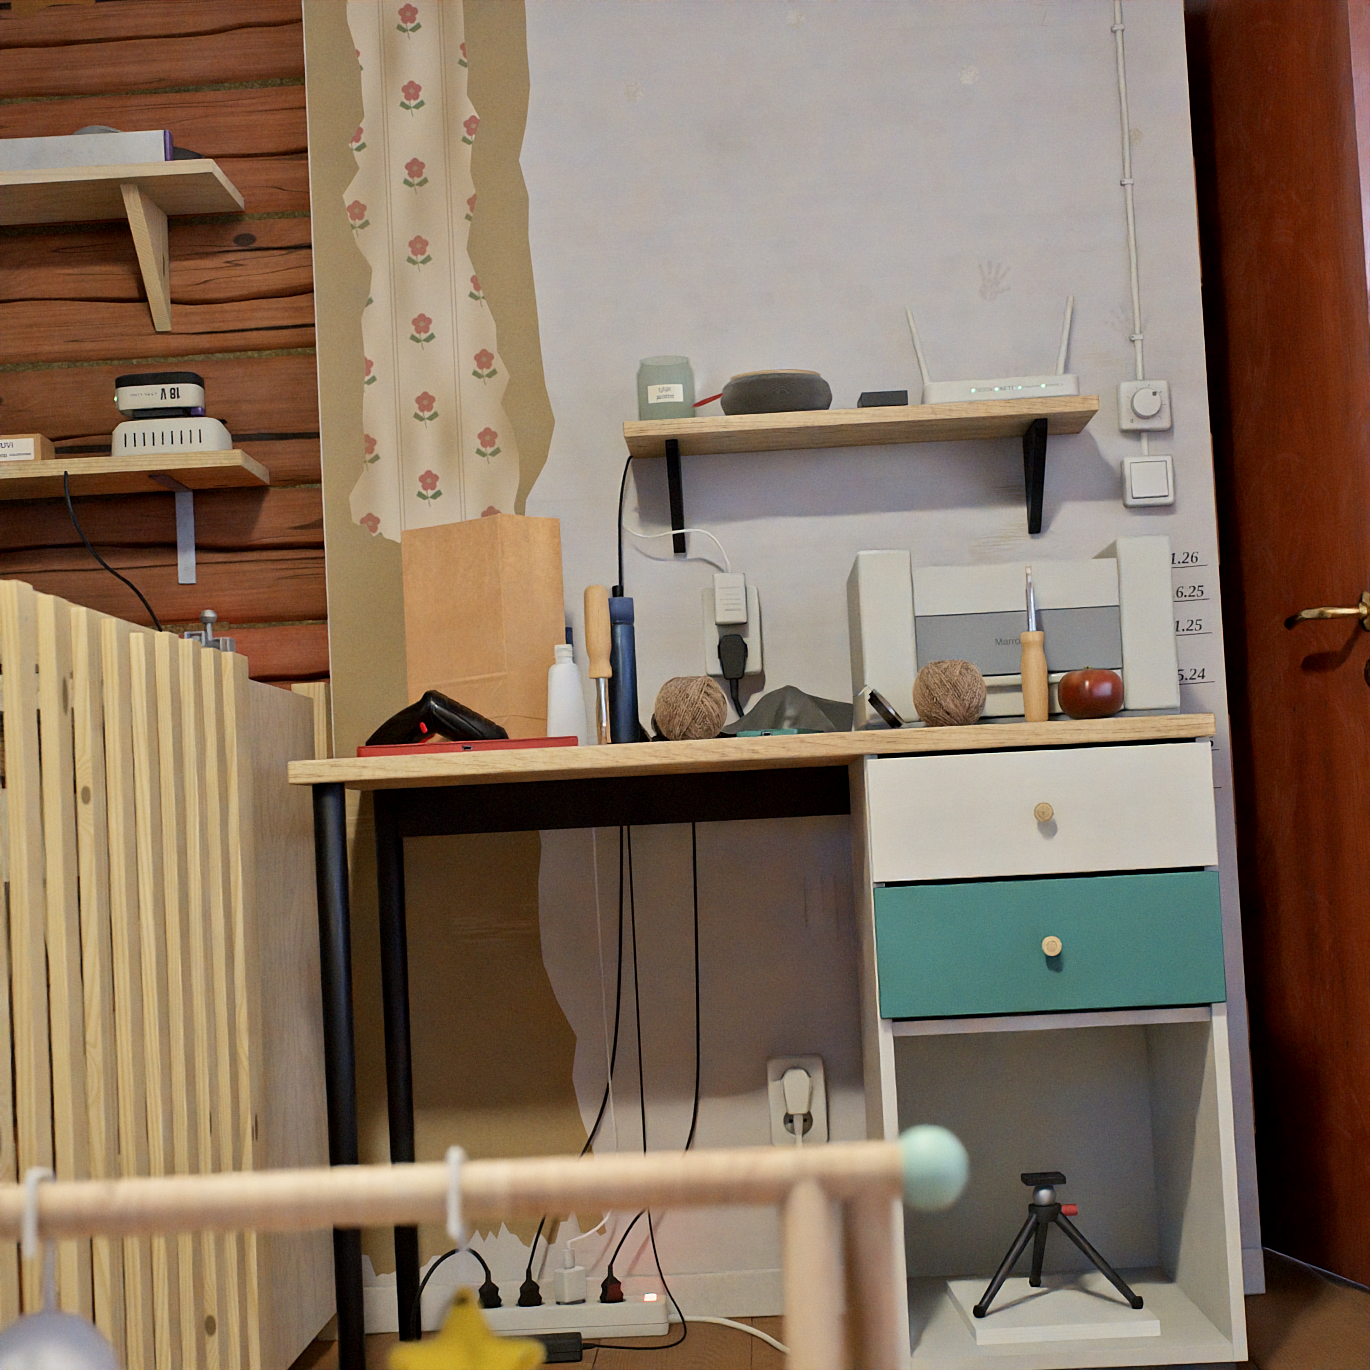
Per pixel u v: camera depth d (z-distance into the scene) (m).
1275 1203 3.396
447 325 3.287
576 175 3.293
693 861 3.225
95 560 3.332
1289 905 3.312
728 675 3.185
